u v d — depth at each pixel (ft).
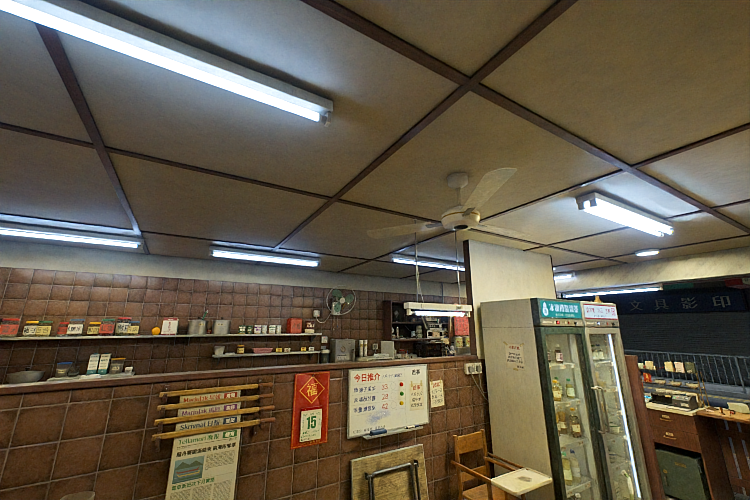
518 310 8.598
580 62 3.478
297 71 3.585
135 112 4.285
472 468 8.506
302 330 14.772
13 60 3.491
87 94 3.969
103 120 4.456
